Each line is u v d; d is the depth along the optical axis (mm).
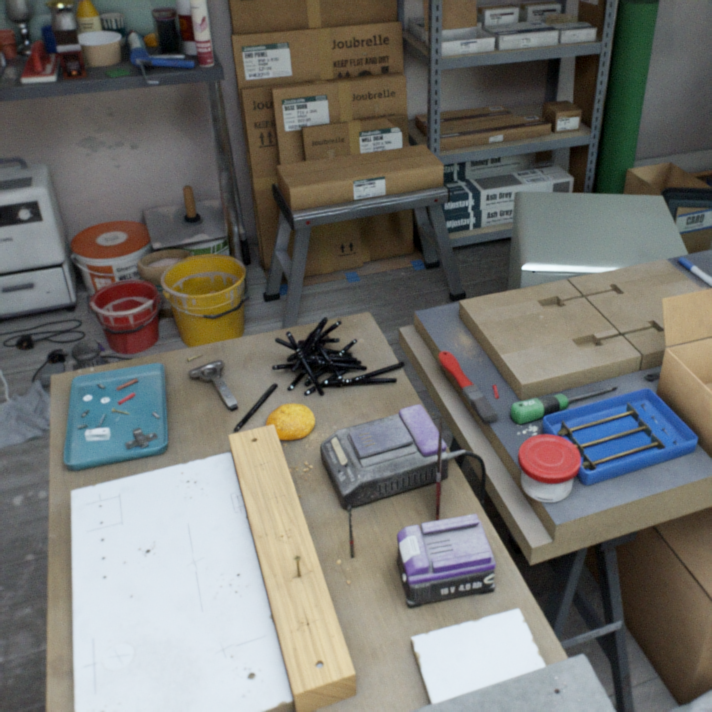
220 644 967
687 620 1673
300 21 2992
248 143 3044
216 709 900
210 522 1124
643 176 3374
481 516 1164
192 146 3159
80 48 2469
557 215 2507
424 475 1194
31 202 2734
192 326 2762
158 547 1087
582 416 1376
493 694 835
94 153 3036
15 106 2855
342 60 3077
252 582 1042
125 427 1305
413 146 2969
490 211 3402
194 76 2597
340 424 1324
